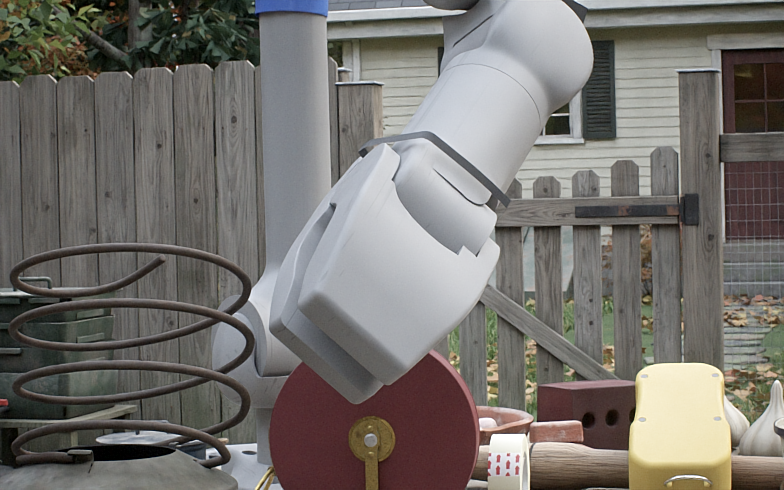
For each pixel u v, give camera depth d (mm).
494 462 1061
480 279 917
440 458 1032
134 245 852
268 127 1205
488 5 1035
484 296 5889
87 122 6239
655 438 1132
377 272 881
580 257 5827
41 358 5355
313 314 873
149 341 943
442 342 5953
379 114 6038
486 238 930
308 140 1199
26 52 46789
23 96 6300
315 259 890
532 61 1004
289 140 1197
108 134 6217
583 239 5823
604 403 1386
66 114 6259
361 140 5981
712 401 1166
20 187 6313
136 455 909
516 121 981
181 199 6153
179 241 6158
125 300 840
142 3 30726
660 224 5757
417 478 1034
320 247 893
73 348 933
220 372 920
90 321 5512
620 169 5787
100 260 6236
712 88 5677
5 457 5808
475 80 986
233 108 6097
